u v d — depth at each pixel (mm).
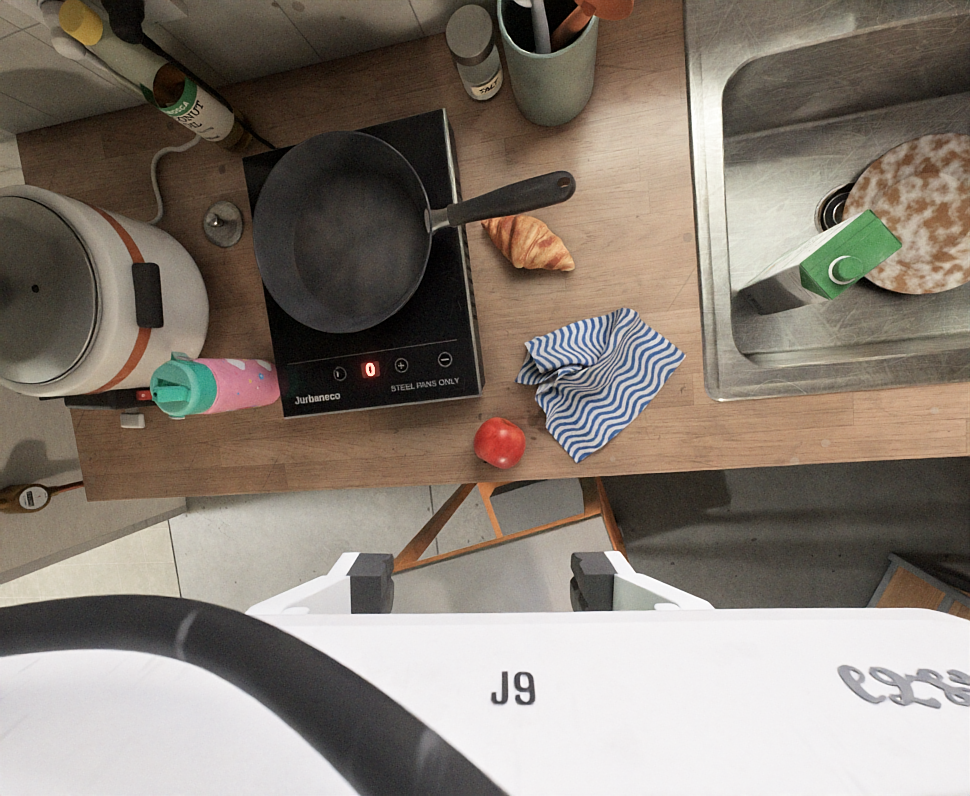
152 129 658
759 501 1419
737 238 688
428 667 67
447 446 628
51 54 550
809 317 682
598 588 117
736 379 550
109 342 517
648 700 61
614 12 374
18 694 61
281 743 53
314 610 103
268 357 663
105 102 644
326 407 591
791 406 544
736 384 551
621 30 535
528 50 543
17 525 1275
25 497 1229
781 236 677
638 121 542
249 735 54
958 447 518
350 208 552
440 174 533
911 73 571
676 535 1476
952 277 631
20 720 57
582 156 557
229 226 644
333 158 530
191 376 507
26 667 66
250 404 609
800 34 502
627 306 566
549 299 582
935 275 636
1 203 504
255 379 600
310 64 603
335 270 564
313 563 1731
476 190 584
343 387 584
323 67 603
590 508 657
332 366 583
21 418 1304
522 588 640
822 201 662
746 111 614
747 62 516
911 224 643
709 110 525
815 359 563
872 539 1372
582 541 618
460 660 68
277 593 1775
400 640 73
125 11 432
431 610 669
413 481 642
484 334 602
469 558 650
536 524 1225
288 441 672
